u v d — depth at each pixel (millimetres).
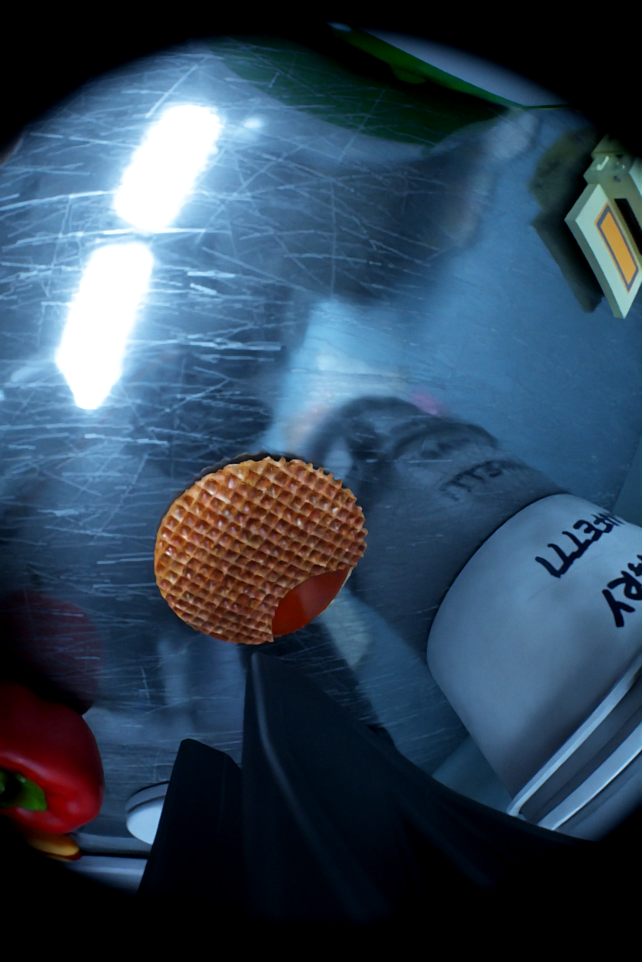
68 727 139
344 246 134
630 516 318
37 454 126
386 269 142
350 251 136
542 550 183
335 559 175
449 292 154
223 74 90
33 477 128
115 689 174
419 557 201
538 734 133
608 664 120
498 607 182
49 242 100
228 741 213
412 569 202
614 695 106
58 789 109
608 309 187
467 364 169
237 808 67
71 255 105
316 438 160
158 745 198
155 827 202
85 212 100
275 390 147
